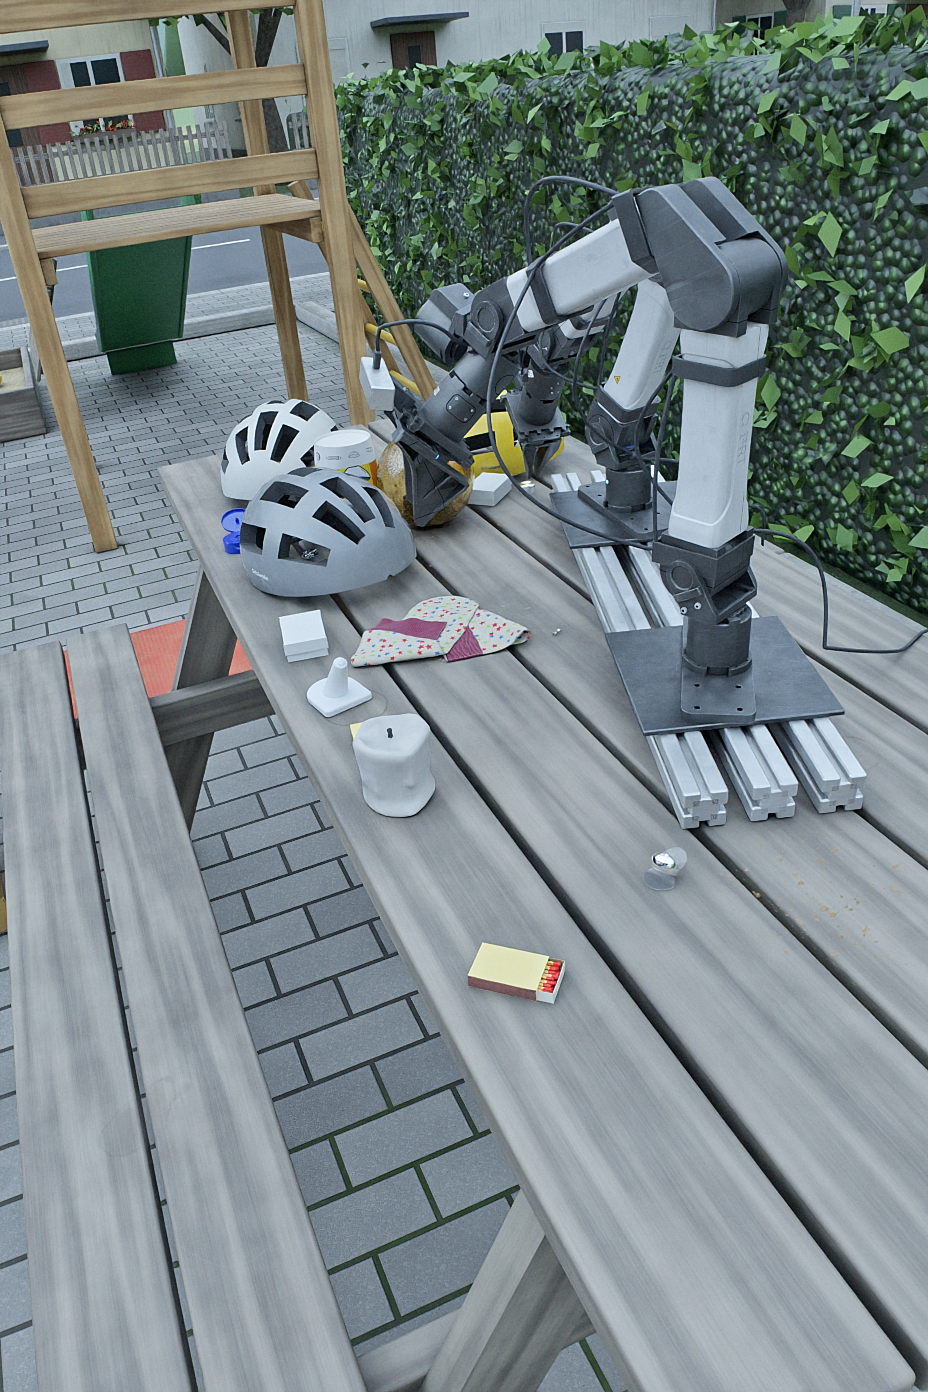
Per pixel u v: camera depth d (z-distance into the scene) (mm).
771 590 1243
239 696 1844
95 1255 886
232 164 3074
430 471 1073
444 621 1218
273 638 1244
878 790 897
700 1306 534
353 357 3500
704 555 915
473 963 748
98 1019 1126
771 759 883
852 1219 567
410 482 1145
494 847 876
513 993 731
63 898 1307
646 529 1298
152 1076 1054
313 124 3097
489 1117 669
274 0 2897
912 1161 594
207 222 3272
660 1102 647
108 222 3652
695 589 925
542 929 788
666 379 871
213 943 1216
